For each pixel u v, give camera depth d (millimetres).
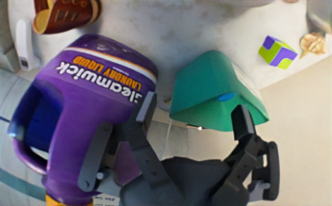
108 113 103
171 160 64
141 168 53
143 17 111
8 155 81
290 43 98
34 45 118
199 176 55
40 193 90
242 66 173
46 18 57
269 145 66
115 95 114
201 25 117
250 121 84
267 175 51
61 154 60
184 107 138
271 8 62
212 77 119
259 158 76
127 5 92
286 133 167
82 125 82
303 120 140
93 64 107
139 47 160
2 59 86
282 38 97
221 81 108
